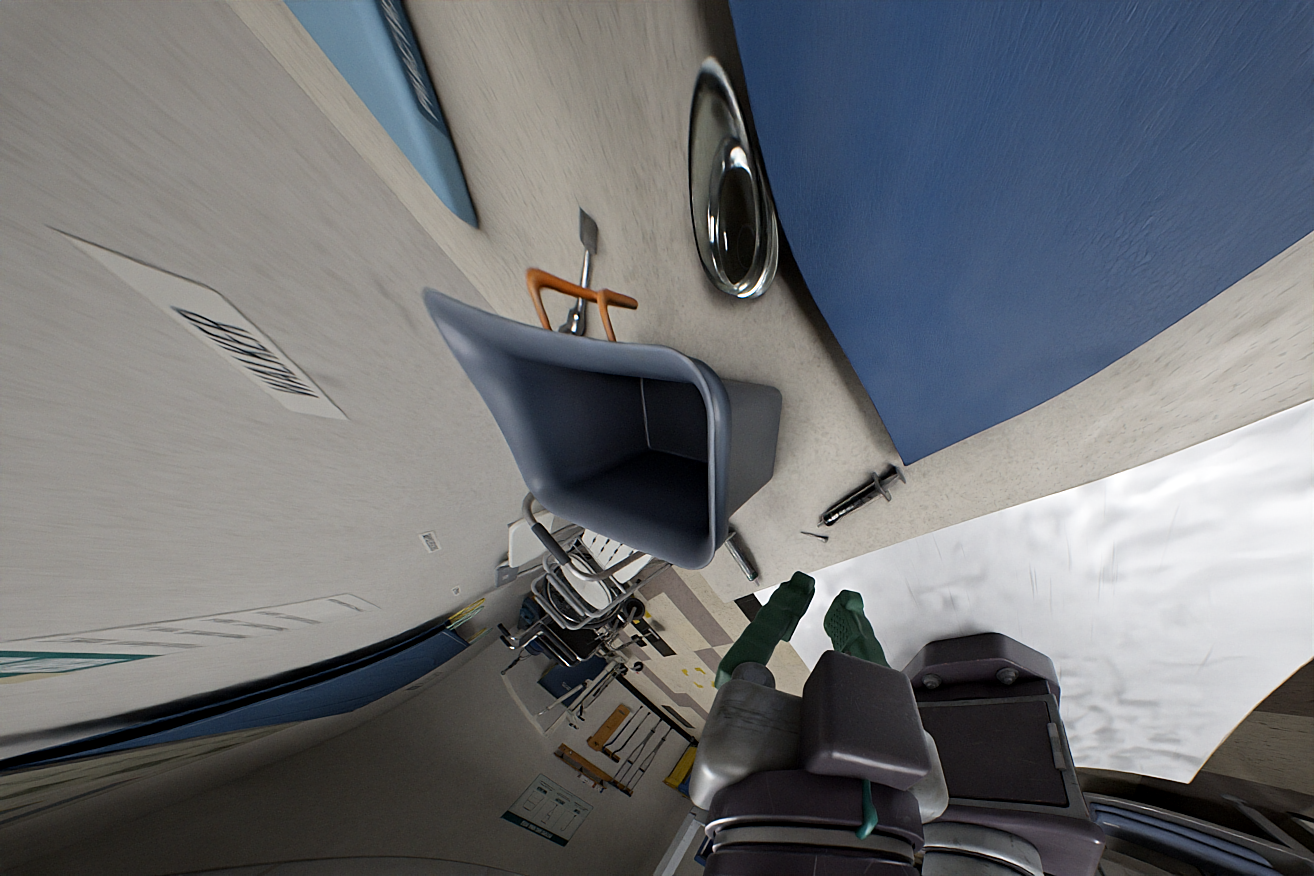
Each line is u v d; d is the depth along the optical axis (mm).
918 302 123
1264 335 122
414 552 709
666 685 3515
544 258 204
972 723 290
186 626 642
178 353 344
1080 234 101
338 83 207
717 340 200
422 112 183
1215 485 168
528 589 2148
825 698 73
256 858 1952
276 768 1989
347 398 393
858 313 136
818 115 108
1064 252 103
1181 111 93
